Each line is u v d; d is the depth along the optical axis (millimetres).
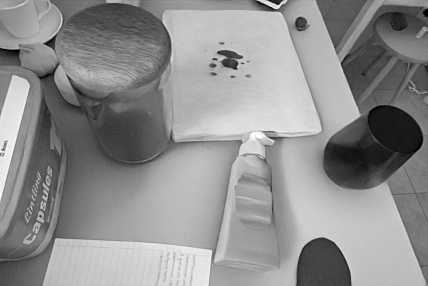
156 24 265
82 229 339
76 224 341
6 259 283
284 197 390
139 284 319
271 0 550
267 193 350
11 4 449
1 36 452
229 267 339
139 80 242
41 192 285
